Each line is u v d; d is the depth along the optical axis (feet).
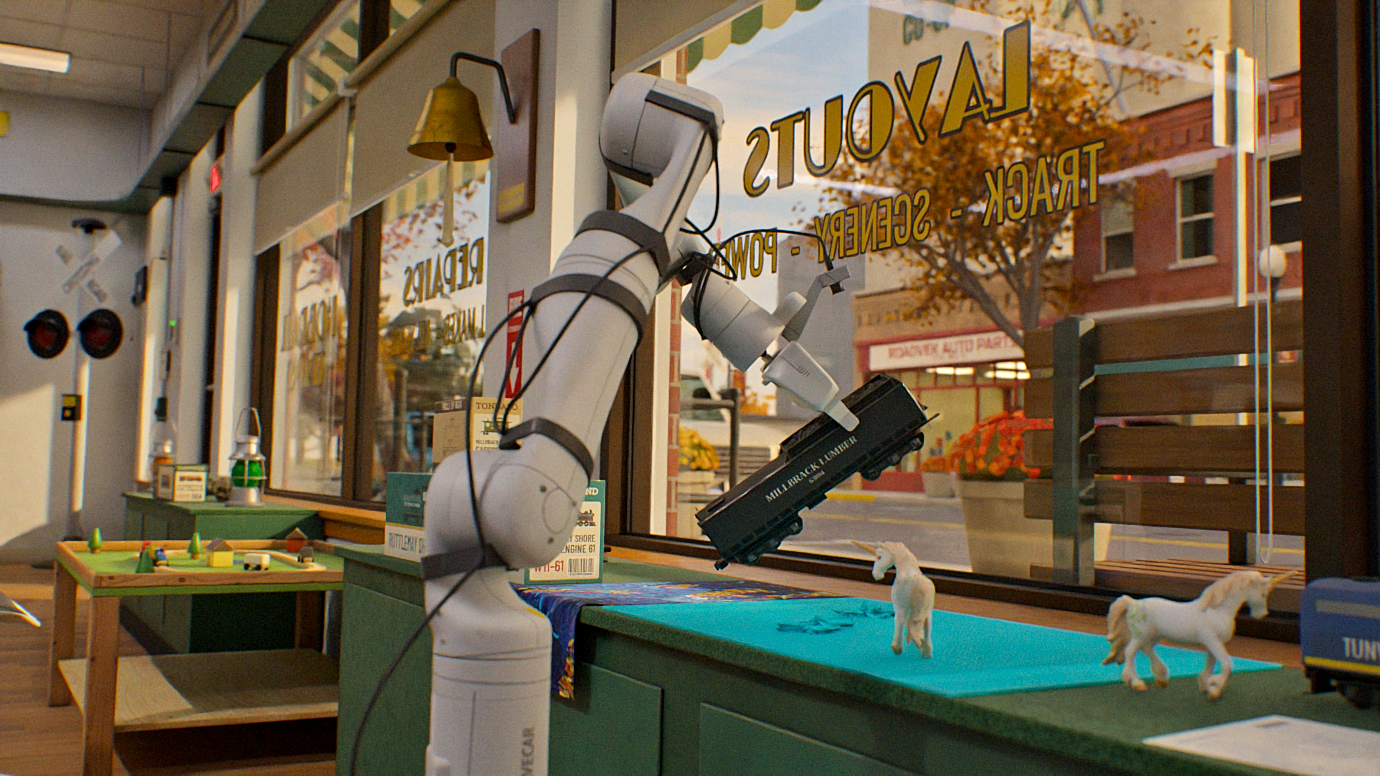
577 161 9.687
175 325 25.331
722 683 4.431
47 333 28.732
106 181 30.508
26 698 13.231
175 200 26.828
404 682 7.385
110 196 30.534
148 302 29.896
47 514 29.580
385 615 7.767
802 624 4.717
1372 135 4.632
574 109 9.695
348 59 20.726
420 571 7.093
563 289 3.651
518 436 3.421
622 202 4.628
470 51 12.436
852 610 5.080
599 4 9.837
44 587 24.054
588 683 5.297
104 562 11.928
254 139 21.415
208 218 25.260
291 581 10.314
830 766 3.840
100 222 28.934
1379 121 4.655
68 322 29.978
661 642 4.683
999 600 5.925
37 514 29.483
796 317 5.119
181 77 26.995
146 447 29.726
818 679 3.836
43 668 15.075
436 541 3.391
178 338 25.343
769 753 4.124
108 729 9.636
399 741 7.409
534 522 3.302
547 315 3.638
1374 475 4.557
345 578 8.657
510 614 3.376
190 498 15.749
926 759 3.501
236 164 21.259
